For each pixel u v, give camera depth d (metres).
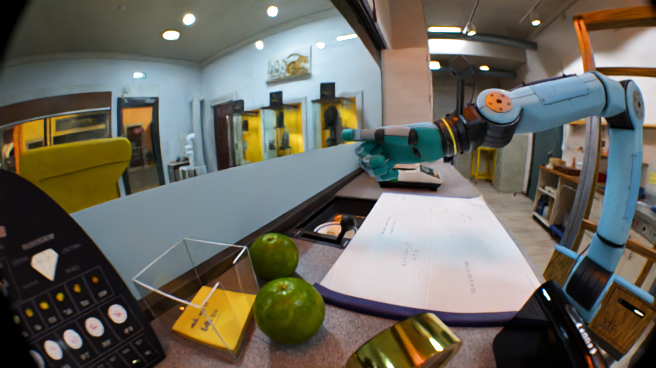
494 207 2.764
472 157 4.506
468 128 0.231
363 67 2.526
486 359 0.105
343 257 0.317
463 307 0.180
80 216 0.088
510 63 2.890
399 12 2.085
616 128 0.126
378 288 0.240
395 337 0.101
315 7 2.313
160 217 0.192
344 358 0.142
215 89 3.700
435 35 2.819
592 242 0.192
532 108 0.187
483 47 2.887
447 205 0.519
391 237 0.375
